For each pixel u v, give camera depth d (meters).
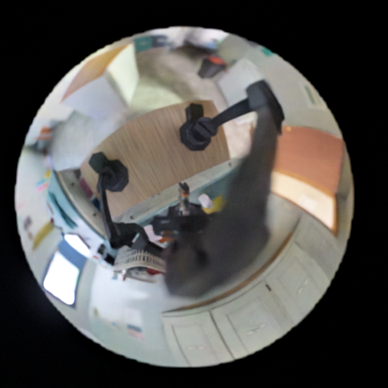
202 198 0.440
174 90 0.627
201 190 0.454
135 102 0.594
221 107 0.882
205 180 0.562
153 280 0.540
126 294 0.430
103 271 0.750
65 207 0.215
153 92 0.578
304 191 0.560
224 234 0.050
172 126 0.360
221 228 0.056
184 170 0.492
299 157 0.440
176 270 0.061
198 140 0.359
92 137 0.593
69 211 0.240
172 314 0.166
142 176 0.439
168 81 0.503
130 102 0.567
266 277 0.157
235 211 0.052
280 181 1.139
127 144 0.337
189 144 0.421
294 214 0.403
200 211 0.177
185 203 0.245
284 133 0.501
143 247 0.217
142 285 0.545
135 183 0.443
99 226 0.452
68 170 0.240
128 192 0.452
